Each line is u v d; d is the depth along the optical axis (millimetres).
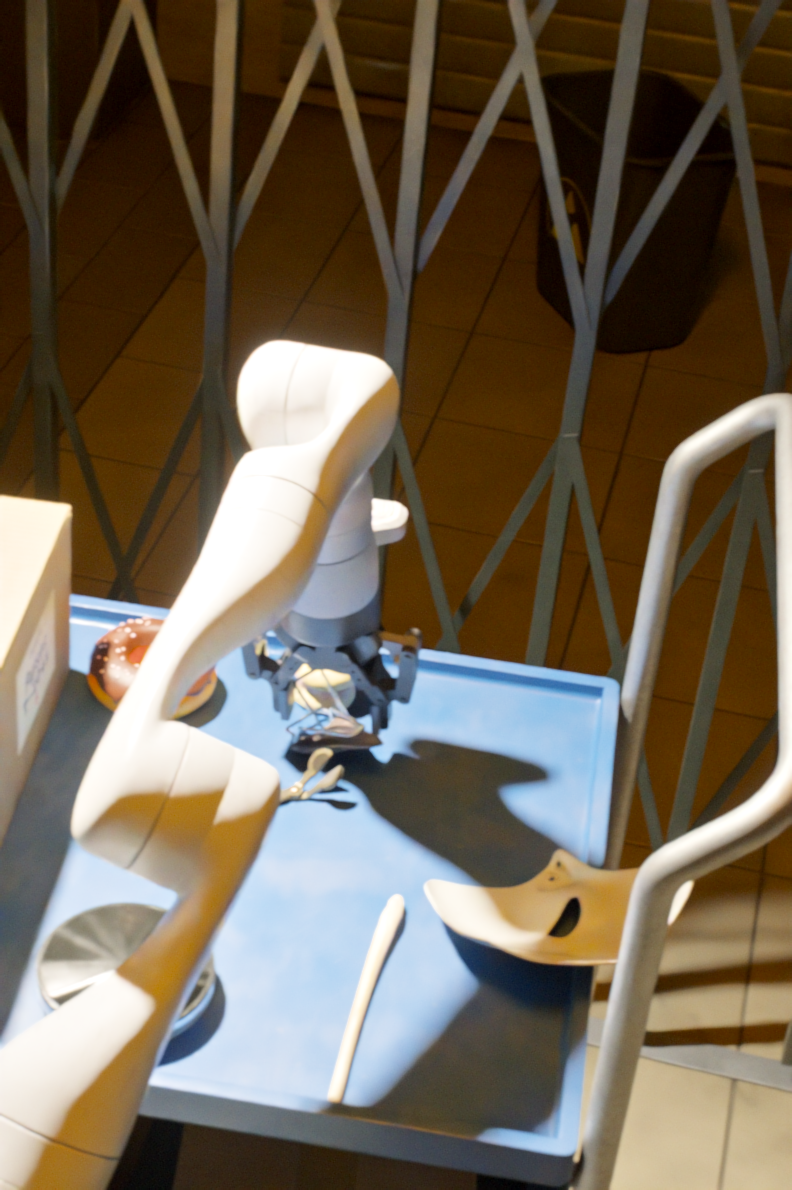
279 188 4031
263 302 3646
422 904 1508
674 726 2772
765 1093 2264
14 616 1483
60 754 1609
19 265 3681
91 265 3704
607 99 3666
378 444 1386
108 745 1212
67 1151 1166
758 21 1673
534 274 3823
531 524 3142
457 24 4188
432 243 1846
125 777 1186
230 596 1274
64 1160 1165
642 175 3364
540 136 1737
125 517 3066
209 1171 1669
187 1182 1659
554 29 4147
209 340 1924
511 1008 1433
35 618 1533
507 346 3590
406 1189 1671
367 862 1539
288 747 1639
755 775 2703
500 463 3277
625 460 3316
